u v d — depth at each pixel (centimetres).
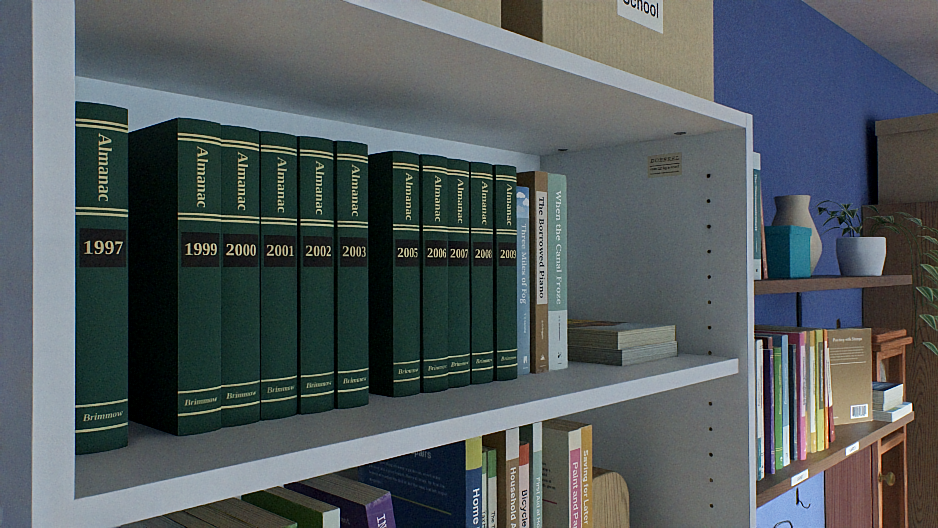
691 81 86.7
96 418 45.8
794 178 191.4
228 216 53.0
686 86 85.8
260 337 55.1
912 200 225.4
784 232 139.2
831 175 211.6
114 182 46.7
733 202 91.9
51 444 34.7
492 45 57.4
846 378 167.1
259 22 51.3
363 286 60.9
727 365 89.1
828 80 210.5
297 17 50.3
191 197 50.6
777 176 183.4
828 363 148.7
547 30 67.7
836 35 215.6
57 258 34.9
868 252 169.6
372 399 63.6
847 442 149.3
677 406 97.0
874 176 241.1
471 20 55.7
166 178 51.4
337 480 68.6
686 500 96.1
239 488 42.8
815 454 139.8
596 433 105.6
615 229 103.6
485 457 73.6
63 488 35.0
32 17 34.3
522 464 76.3
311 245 57.6
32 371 34.2
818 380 142.7
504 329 73.8
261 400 55.0
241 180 53.6
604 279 104.8
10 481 36.3
